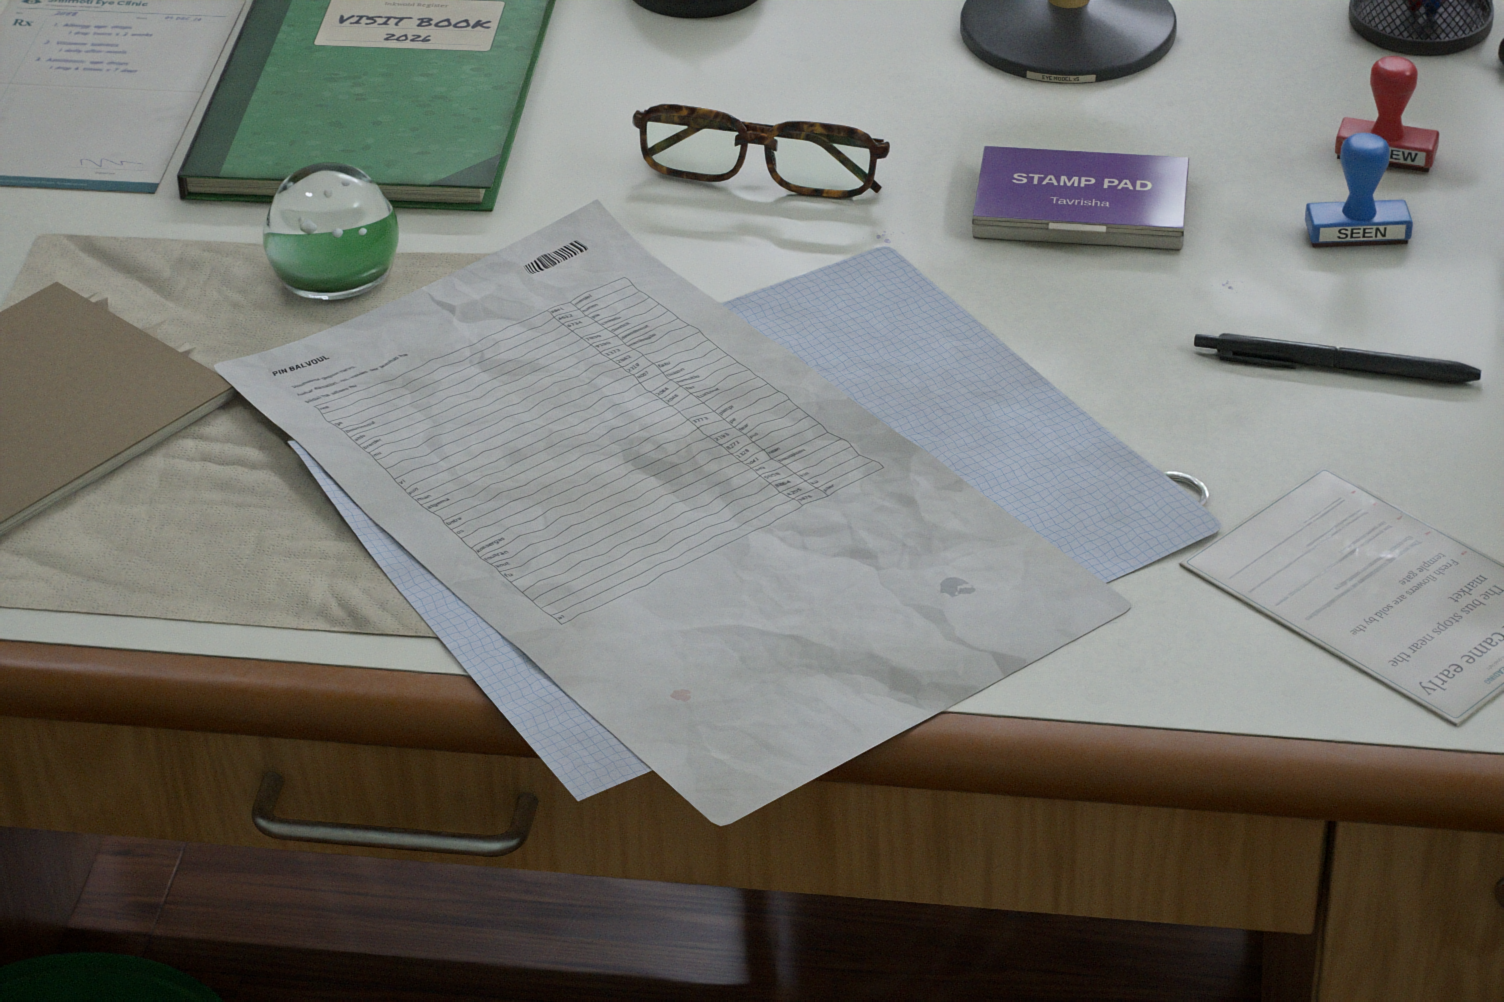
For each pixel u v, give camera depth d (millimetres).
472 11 2027
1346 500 1670
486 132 1922
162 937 2522
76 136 1956
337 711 1576
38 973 2127
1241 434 1716
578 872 1648
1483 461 1695
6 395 1746
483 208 1887
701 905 2537
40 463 1701
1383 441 1710
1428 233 1853
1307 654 1584
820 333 1790
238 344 1792
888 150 1880
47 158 1938
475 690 1577
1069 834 1591
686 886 2553
